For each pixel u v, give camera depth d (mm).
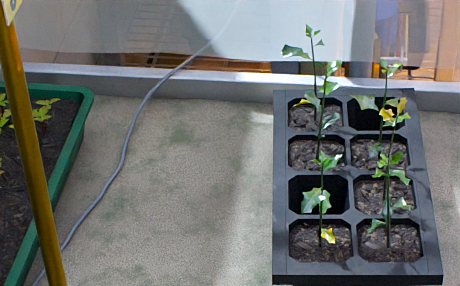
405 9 2363
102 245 1000
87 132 1128
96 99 1173
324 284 877
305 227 921
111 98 1172
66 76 1169
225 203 1034
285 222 918
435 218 1002
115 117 1146
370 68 1190
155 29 2776
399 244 901
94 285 962
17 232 950
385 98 944
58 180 985
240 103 1151
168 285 956
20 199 979
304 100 1018
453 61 2052
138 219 1024
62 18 1955
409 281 870
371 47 1170
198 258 979
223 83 1141
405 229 914
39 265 985
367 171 962
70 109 1082
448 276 946
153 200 1042
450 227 991
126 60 2478
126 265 976
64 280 867
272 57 1112
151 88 1161
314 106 1023
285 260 884
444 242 978
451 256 964
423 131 1097
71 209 1039
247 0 2428
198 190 1051
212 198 1041
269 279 955
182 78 1147
